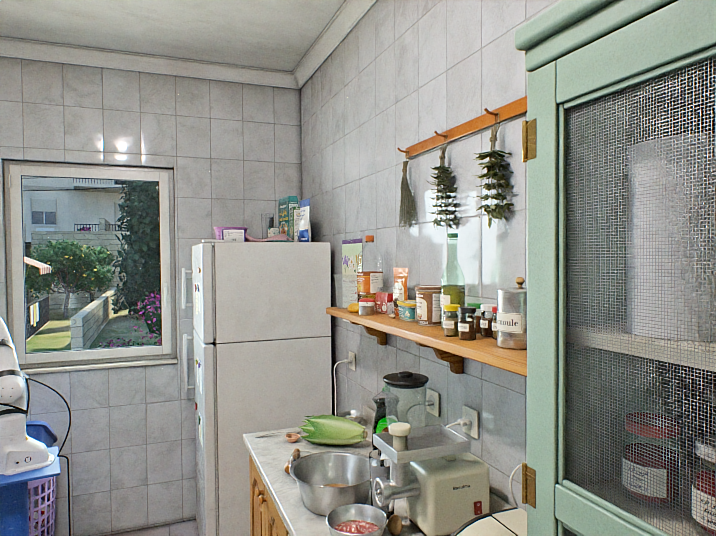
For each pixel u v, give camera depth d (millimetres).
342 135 2742
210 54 3102
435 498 1393
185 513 3291
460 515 1421
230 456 2631
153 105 3170
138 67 3119
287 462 1859
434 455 1385
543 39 678
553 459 675
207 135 3286
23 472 2085
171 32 2796
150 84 3161
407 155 2014
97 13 2573
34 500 2803
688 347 515
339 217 2808
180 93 3224
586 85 614
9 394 2026
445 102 1780
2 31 2768
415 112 1983
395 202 2160
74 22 2669
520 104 1395
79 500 3074
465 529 1210
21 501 2124
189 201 3257
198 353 2841
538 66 692
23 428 2136
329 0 2460
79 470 3071
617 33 572
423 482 1411
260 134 3405
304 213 2872
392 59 2162
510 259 1471
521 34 698
